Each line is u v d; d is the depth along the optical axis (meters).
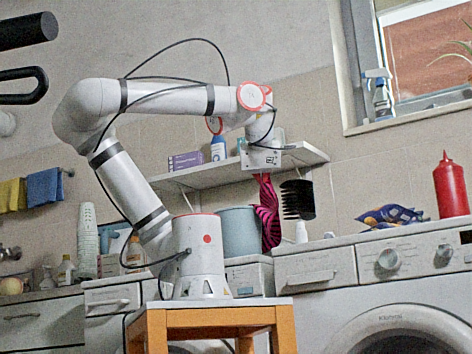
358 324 1.834
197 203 2.950
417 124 2.535
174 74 3.142
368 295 1.881
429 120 2.515
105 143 1.982
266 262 2.119
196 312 1.649
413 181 2.504
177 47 3.162
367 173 2.598
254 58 2.943
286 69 2.855
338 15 2.899
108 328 2.330
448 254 1.770
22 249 3.418
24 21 0.892
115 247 2.929
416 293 1.817
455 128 2.462
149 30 3.264
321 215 2.661
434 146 2.488
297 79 2.820
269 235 2.161
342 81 2.776
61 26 3.565
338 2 2.933
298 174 2.644
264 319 1.662
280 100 2.843
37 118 3.532
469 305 1.744
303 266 1.988
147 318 1.632
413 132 2.537
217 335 1.959
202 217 1.835
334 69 2.745
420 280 1.818
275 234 2.262
